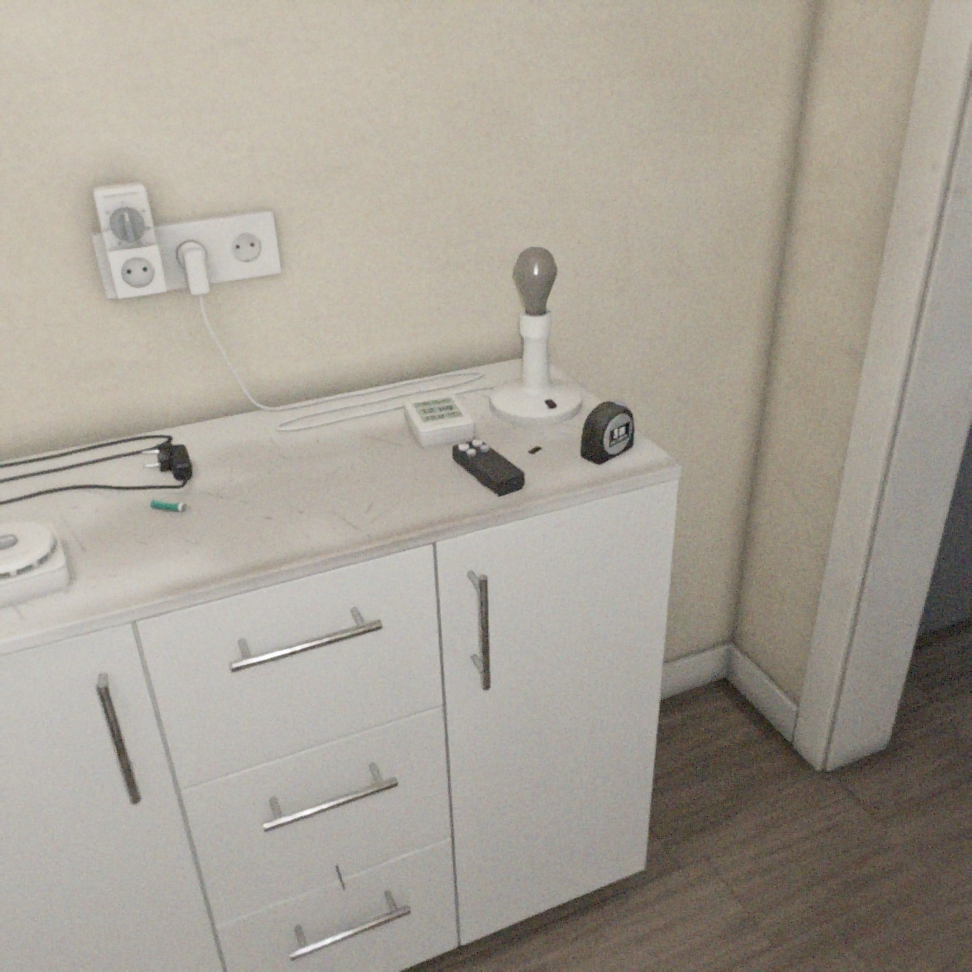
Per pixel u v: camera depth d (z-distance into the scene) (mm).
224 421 1347
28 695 988
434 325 1448
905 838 1741
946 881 1663
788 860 1707
